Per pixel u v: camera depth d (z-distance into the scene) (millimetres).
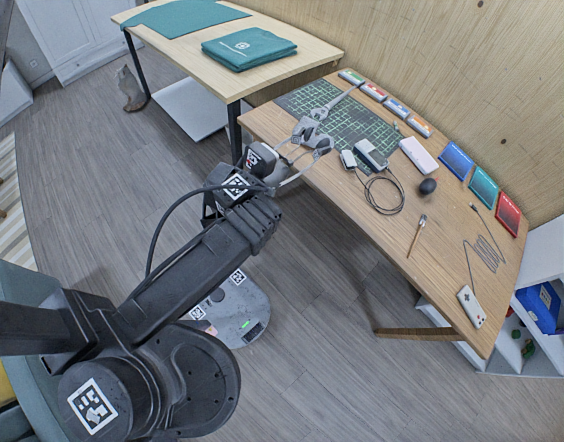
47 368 155
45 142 1566
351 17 821
